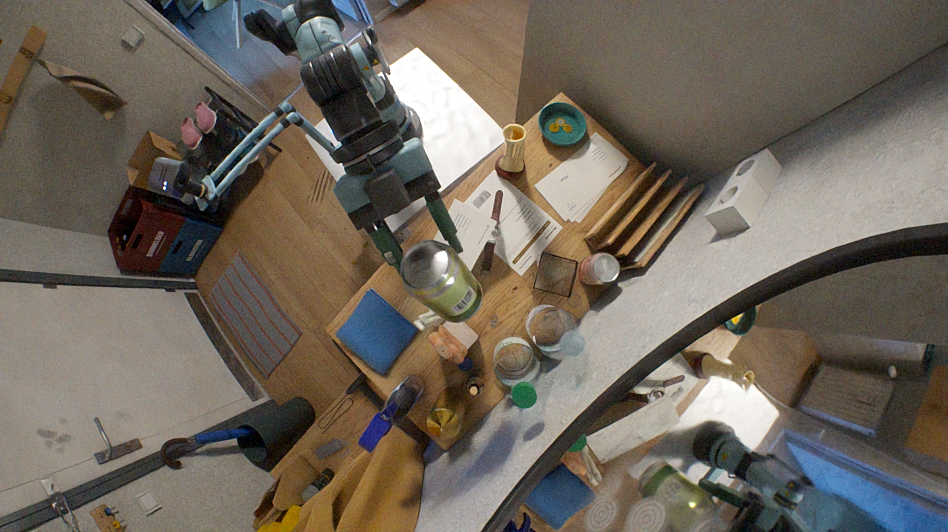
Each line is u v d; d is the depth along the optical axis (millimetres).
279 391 1519
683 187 732
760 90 363
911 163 111
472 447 574
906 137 121
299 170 1609
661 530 135
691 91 488
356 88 238
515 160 636
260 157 1619
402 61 928
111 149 783
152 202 1051
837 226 183
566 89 791
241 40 1673
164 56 768
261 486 1007
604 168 715
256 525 768
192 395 1036
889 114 150
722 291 303
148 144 940
